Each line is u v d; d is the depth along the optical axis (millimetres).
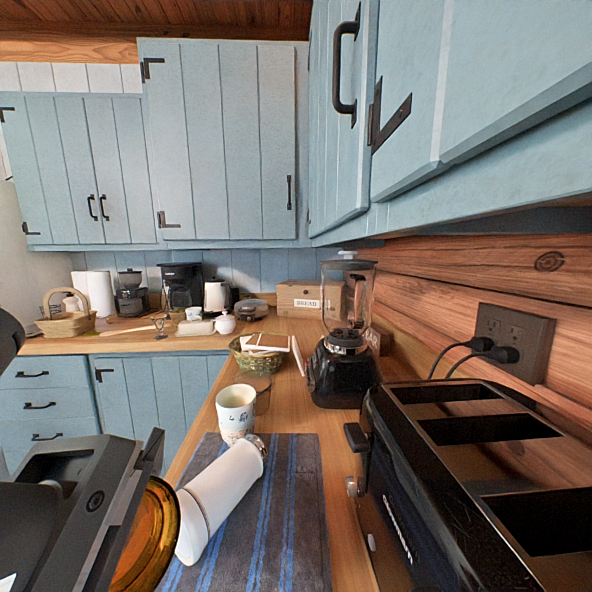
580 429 234
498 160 124
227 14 1241
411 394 312
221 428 410
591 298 315
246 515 315
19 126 1058
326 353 542
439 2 139
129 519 119
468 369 523
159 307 1550
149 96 810
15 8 1201
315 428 475
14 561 87
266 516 313
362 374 516
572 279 327
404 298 778
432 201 179
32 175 1097
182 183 866
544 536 183
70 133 1072
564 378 344
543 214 277
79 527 104
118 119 1069
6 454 1044
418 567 173
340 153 379
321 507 324
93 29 1279
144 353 1004
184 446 433
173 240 907
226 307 1330
